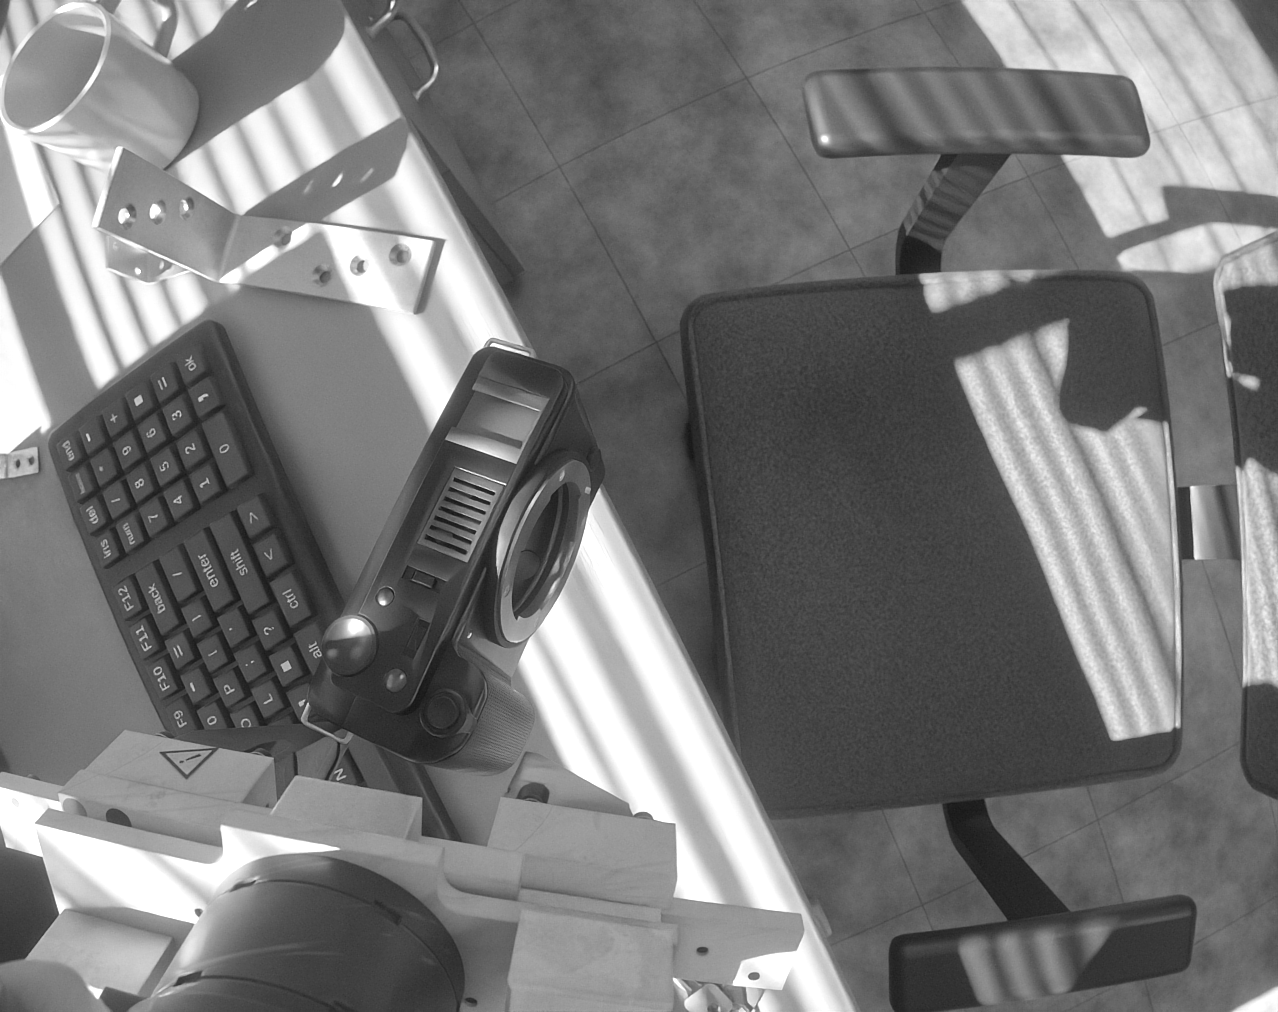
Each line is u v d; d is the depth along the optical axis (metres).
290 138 0.381
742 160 1.013
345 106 0.375
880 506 0.657
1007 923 0.514
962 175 0.500
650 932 0.154
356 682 0.215
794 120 0.992
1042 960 0.504
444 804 0.447
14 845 0.179
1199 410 1.010
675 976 0.189
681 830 0.436
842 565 0.670
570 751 0.434
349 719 0.220
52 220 0.401
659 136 1.017
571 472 0.239
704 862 0.439
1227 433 1.010
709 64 0.985
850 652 0.677
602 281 1.069
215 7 0.365
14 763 0.477
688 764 0.429
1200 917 1.158
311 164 0.383
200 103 0.379
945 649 0.668
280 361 0.407
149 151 0.364
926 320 0.623
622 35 0.986
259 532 0.408
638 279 1.063
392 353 0.401
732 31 0.970
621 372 1.092
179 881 0.155
